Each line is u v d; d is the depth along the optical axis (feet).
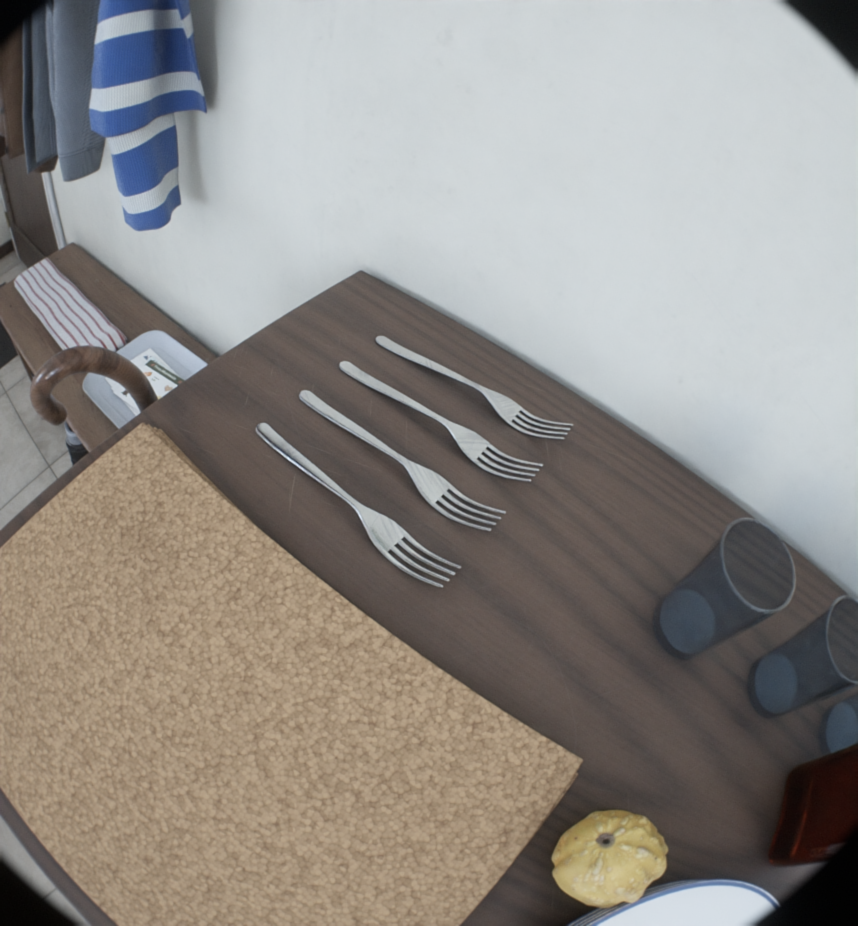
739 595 1.217
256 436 1.360
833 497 1.182
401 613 1.119
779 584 1.246
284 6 1.284
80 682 0.853
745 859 0.748
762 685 1.052
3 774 0.663
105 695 0.851
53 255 3.699
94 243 3.589
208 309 2.894
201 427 1.356
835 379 1.017
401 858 0.749
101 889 0.575
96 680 0.865
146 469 1.193
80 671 0.867
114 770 0.758
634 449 1.489
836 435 1.089
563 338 1.555
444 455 1.393
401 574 1.176
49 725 0.774
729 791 0.876
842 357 0.972
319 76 1.436
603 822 0.720
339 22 1.241
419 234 1.652
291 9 1.282
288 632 1.009
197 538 1.106
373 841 0.767
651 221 1.147
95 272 3.549
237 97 1.703
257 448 1.337
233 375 1.482
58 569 0.994
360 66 1.329
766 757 0.924
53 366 1.238
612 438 1.504
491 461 1.399
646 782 0.906
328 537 1.211
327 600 1.063
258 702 0.910
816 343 1.011
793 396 1.137
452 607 1.141
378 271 1.874
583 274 1.376
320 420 1.417
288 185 1.868
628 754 0.950
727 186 0.952
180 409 1.385
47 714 0.787
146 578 1.027
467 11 1.023
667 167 1.025
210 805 0.762
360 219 1.764
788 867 0.703
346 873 0.718
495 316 1.672
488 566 1.212
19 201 4.744
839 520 1.198
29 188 4.167
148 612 0.982
